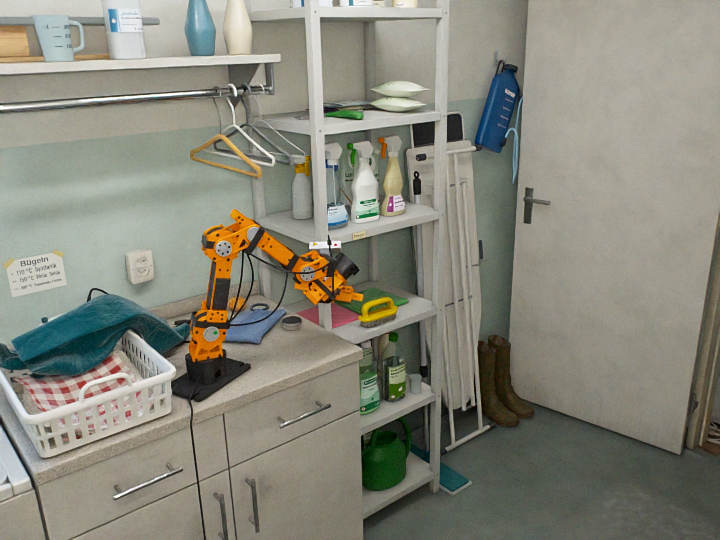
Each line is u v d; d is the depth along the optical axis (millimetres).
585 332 3029
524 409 3197
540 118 2900
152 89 1967
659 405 2888
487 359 3147
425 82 2648
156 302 2142
